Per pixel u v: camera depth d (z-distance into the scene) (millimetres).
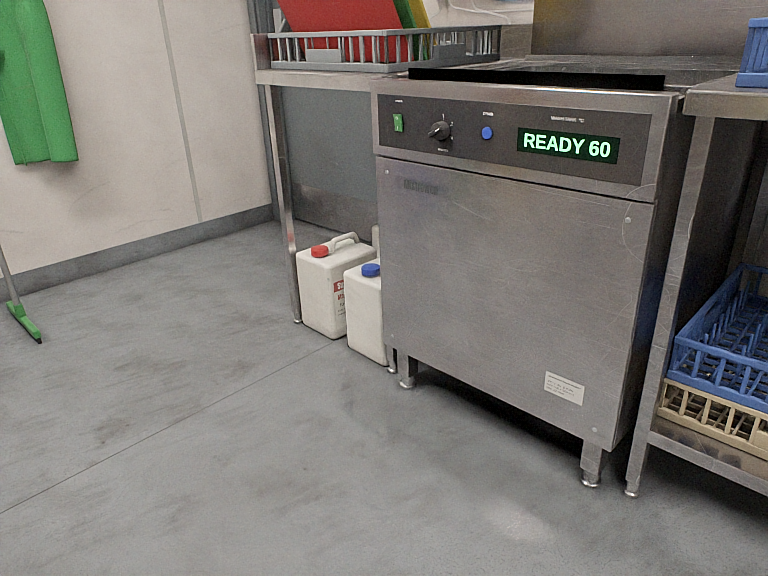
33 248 2342
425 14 1460
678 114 911
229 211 2965
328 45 1618
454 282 1335
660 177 932
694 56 1350
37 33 2023
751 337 1146
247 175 2984
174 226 2766
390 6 1373
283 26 2638
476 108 1122
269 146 2971
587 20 1561
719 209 1274
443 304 1386
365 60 1588
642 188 944
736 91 847
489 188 1175
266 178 3075
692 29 1392
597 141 970
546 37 1659
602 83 1019
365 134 2555
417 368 1650
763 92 825
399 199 1375
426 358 1500
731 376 1138
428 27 1483
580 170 1010
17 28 2035
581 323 1124
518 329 1244
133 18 2375
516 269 1194
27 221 2299
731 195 1319
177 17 2503
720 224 1320
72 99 2294
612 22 1517
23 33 2023
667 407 1223
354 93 2518
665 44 1445
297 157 2976
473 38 1591
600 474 1275
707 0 1351
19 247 2304
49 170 2305
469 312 1333
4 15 2010
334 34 1472
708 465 1097
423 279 1408
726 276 1598
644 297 1050
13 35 2045
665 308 1054
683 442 1128
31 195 2283
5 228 2249
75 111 2314
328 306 1874
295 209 3147
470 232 1250
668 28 1428
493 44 1853
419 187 1315
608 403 1141
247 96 2856
